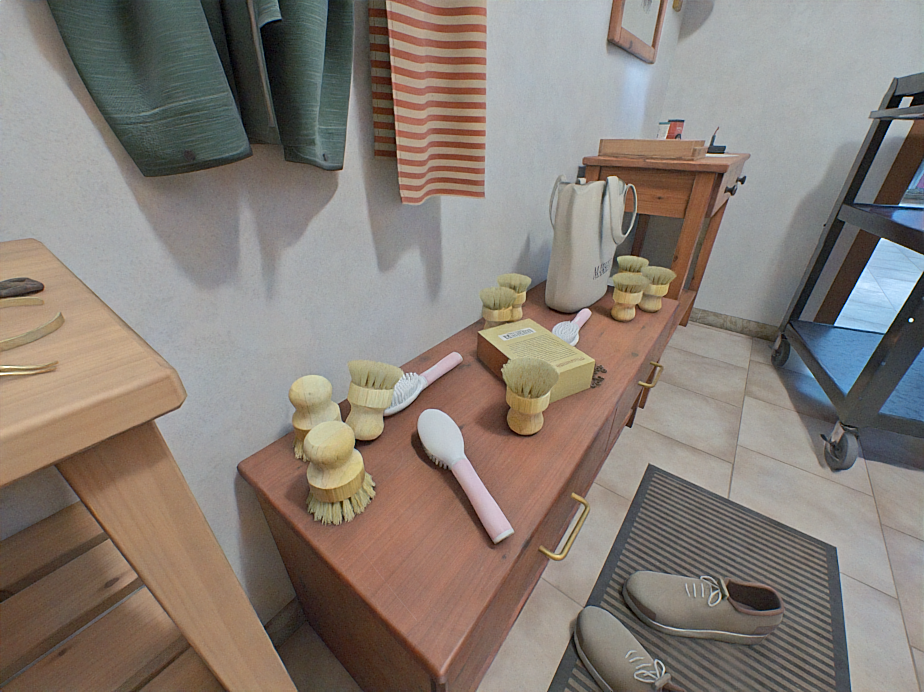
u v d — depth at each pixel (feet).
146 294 1.286
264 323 1.659
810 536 2.990
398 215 2.094
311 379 1.659
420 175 1.817
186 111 1.033
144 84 1.037
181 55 0.975
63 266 0.800
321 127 1.520
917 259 10.066
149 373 0.439
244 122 1.267
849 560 2.832
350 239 1.888
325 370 2.012
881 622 2.462
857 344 4.542
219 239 1.416
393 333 2.355
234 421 1.684
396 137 1.657
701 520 3.113
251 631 0.730
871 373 3.278
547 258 3.896
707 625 2.298
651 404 4.490
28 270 0.756
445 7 1.621
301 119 1.183
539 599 2.591
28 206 1.013
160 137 1.068
